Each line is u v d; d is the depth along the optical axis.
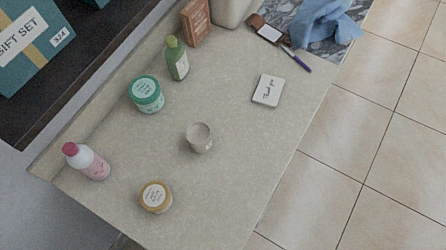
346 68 2.120
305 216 1.710
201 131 0.888
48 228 1.027
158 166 0.916
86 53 0.524
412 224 1.677
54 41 0.508
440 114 1.952
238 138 0.947
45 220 0.994
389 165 1.820
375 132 1.912
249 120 0.972
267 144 0.936
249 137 0.947
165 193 0.821
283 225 1.693
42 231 1.006
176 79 1.030
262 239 1.665
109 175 0.908
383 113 1.966
